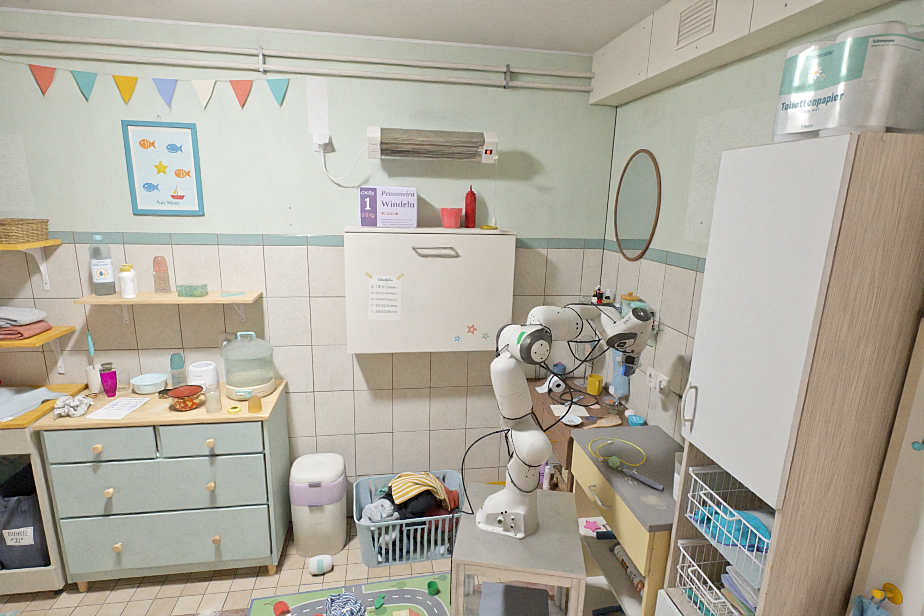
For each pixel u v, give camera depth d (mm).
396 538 2302
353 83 2192
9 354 2229
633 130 2248
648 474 1680
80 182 2113
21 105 2015
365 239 2175
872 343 961
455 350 2365
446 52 2222
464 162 2349
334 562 2365
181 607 2086
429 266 2249
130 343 2301
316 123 2206
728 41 1419
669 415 1989
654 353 2095
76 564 2076
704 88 1752
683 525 1406
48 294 2197
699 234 1787
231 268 2294
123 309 2255
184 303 2108
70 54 1963
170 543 2121
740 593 1344
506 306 2353
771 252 1027
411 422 2624
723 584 1471
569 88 2304
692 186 1824
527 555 1539
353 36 2144
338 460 2432
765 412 1048
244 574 2276
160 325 2304
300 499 2298
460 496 2606
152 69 2058
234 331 2364
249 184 2221
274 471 2204
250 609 2080
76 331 2252
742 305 1111
